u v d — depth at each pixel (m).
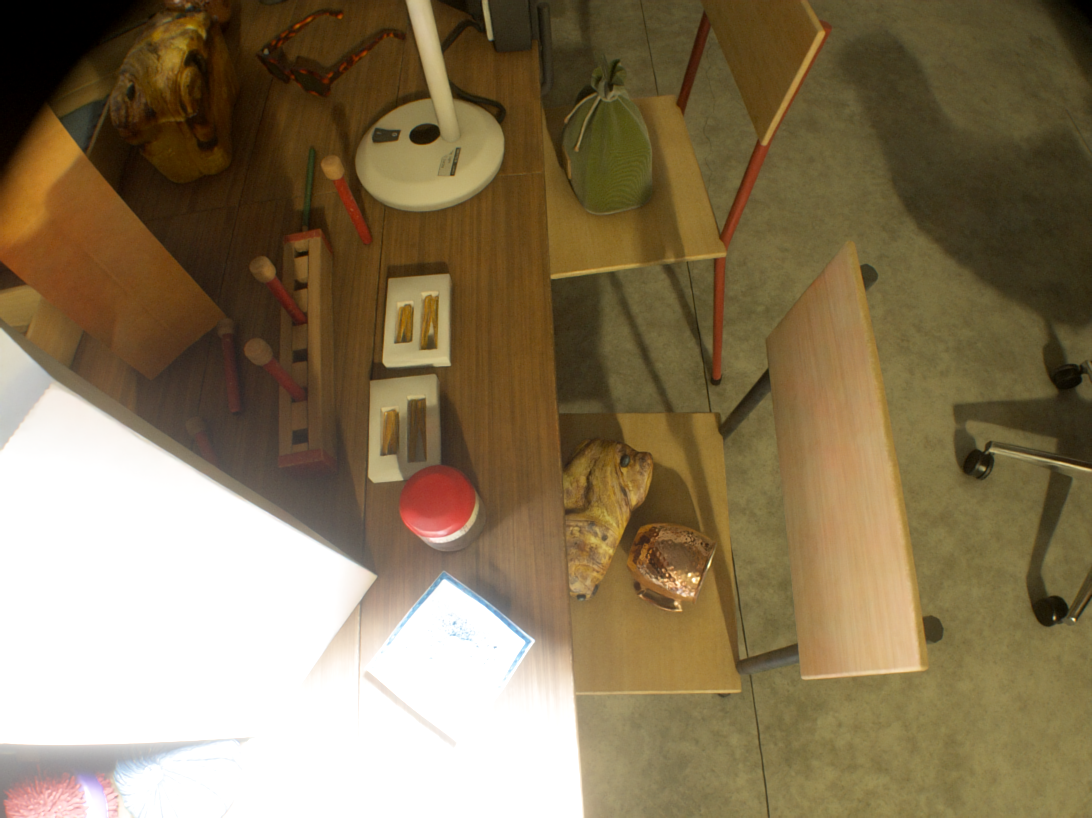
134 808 0.397
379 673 0.459
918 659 0.415
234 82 0.688
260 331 0.589
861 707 1.182
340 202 0.642
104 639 0.266
